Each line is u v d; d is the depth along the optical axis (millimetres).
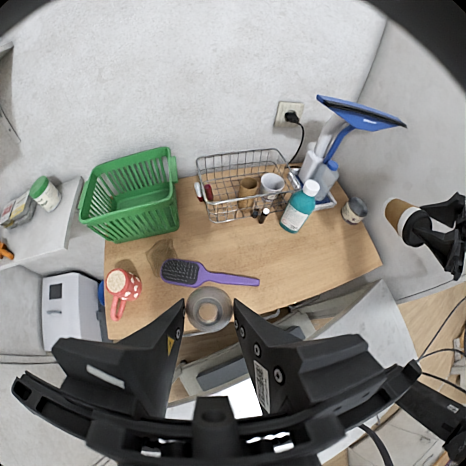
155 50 216
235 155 538
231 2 148
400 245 390
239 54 264
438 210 171
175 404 289
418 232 185
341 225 504
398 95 245
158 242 460
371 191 469
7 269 532
